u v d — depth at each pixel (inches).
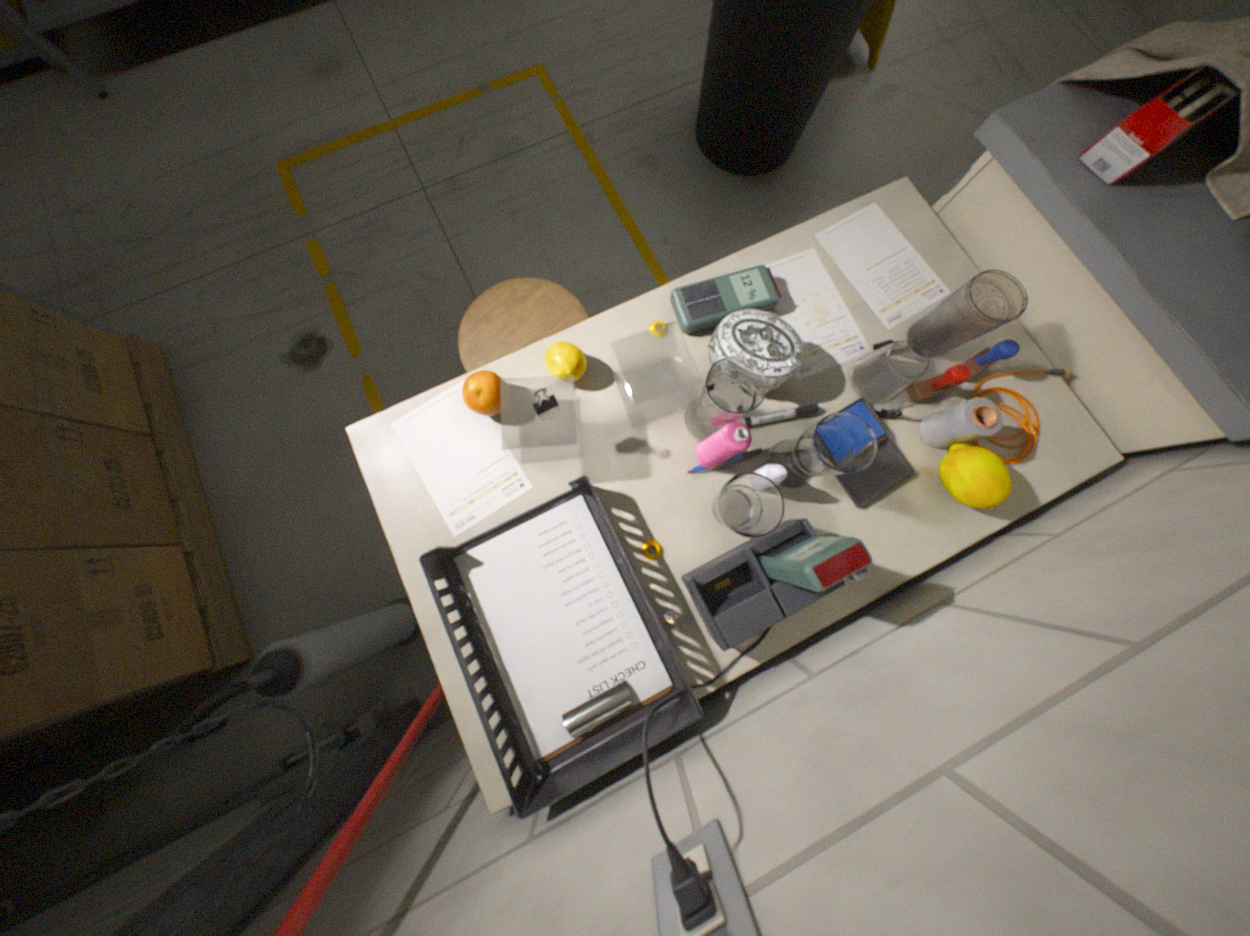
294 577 51.31
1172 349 20.71
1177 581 14.53
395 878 20.77
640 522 23.43
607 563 22.62
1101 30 70.86
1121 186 21.81
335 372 57.06
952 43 70.12
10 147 64.71
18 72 67.84
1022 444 24.50
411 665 49.25
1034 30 70.81
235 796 45.52
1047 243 24.08
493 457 24.17
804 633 22.22
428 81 67.89
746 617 20.08
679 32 70.37
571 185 63.74
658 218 62.55
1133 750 10.10
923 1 72.11
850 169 64.60
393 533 23.24
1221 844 7.85
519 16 70.96
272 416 55.69
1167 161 22.16
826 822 12.22
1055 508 24.34
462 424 24.58
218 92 67.19
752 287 25.08
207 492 53.49
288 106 66.67
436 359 57.54
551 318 37.28
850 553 16.00
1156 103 19.18
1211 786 8.73
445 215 62.49
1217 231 21.25
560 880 15.18
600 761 19.46
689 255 61.23
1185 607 13.33
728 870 12.08
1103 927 7.56
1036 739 11.54
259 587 51.04
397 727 43.05
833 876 10.67
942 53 69.64
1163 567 15.50
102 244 61.14
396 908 18.38
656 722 20.37
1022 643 15.28
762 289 25.05
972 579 21.25
